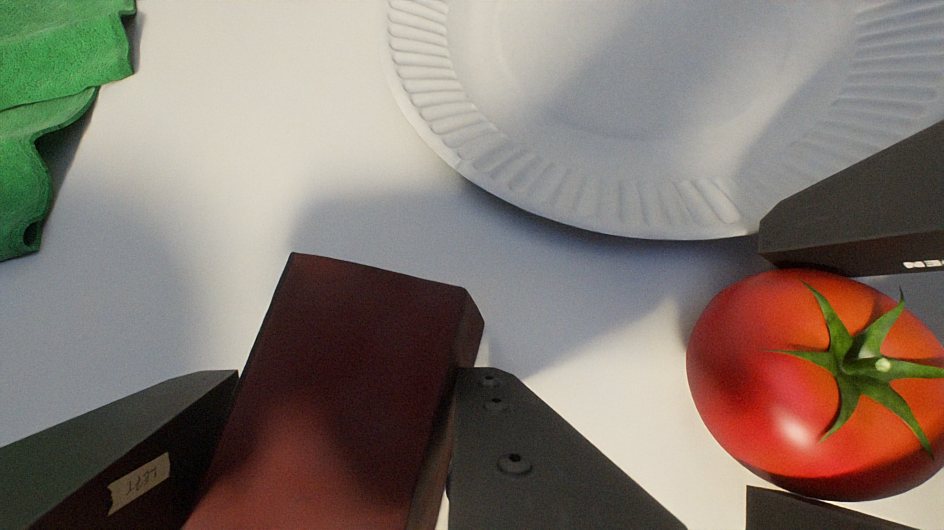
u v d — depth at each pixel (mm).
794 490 102
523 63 186
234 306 164
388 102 189
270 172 183
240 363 156
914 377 93
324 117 189
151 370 159
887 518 122
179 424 92
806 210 110
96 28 206
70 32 204
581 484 68
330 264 109
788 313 102
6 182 186
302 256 110
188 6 222
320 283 107
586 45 186
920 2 163
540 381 144
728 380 103
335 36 205
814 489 97
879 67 161
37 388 161
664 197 152
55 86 203
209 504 93
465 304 104
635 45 184
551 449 78
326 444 95
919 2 163
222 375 111
